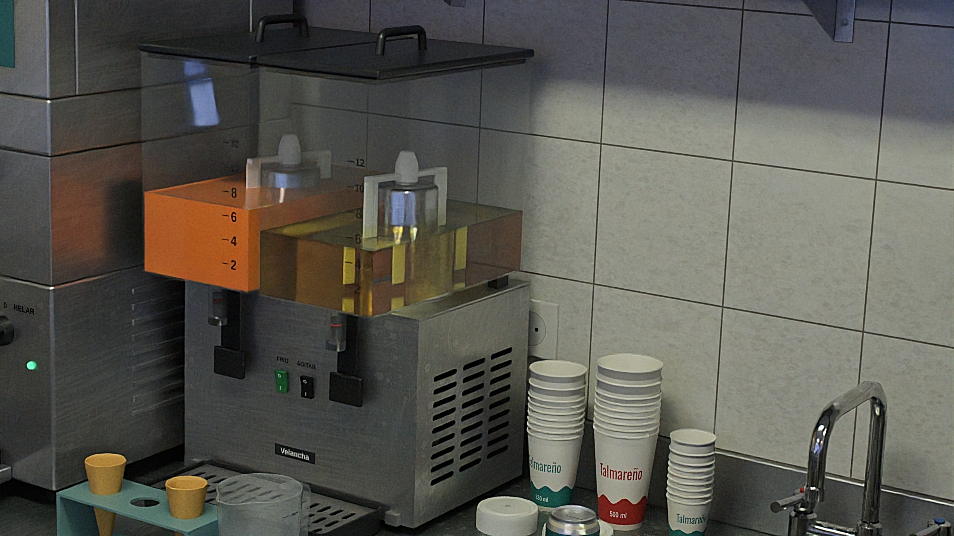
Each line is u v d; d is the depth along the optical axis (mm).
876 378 2375
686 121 2463
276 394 2512
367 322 2405
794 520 2379
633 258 2542
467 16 2625
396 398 2400
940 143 2277
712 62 2428
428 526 2469
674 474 2417
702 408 2522
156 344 2580
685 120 2463
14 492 2538
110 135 2444
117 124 2453
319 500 2465
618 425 2436
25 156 2381
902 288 2336
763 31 2381
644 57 2481
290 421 2507
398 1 2685
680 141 2473
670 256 2510
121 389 2538
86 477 2505
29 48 2344
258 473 2546
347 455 2462
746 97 2409
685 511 2419
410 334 2370
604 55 2514
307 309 2457
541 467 2524
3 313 2453
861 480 2411
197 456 2613
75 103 2381
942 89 2264
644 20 2472
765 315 2447
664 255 2515
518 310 2568
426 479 2430
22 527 2411
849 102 2333
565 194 2585
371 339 2406
